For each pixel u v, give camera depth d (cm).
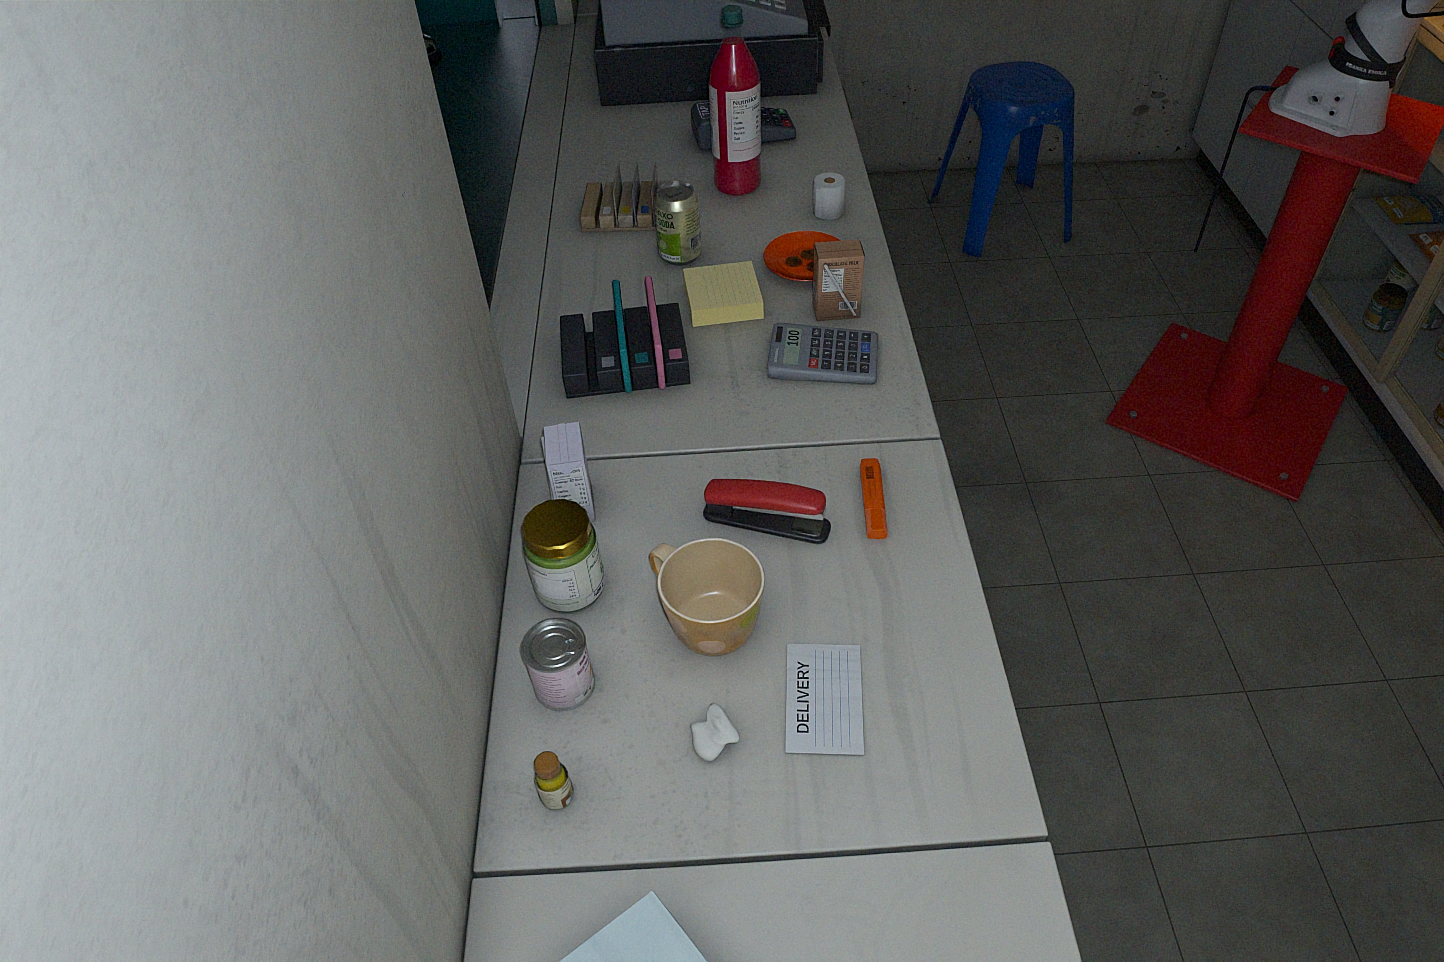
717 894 91.2
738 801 97.2
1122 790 190.5
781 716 103.3
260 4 58.2
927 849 94.6
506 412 124.0
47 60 38.1
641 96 192.1
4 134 35.5
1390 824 183.2
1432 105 205.1
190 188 49.1
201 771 46.9
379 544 74.5
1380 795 187.2
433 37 210.2
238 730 50.9
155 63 46.2
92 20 41.2
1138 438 253.4
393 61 84.4
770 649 108.9
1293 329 280.2
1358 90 192.0
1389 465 244.1
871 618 111.1
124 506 42.1
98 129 41.4
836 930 88.6
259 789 52.7
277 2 60.6
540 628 103.2
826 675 106.1
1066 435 255.0
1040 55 315.5
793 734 101.6
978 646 108.1
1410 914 172.0
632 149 181.7
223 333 51.9
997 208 325.6
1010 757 99.2
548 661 100.5
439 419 93.1
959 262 306.3
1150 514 236.5
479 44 214.8
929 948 87.2
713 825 95.7
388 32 83.3
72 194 39.5
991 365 274.0
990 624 110.0
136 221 44.1
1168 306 288.8
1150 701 203.1
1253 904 174.8
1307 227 214.8
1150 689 205.0
